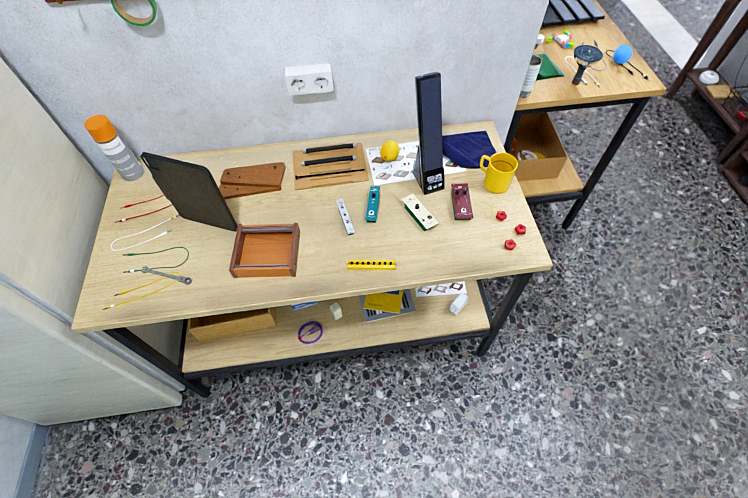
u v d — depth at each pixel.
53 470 1.637
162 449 1.675
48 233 1.074
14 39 1.012
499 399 1.770
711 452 1.656
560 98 1.485
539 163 1.931
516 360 1.859
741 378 1.811
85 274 1.201
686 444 1.672
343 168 1.297
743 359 1.855
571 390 1.788
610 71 1.566
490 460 1.646
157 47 1.077
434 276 1.103
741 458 1.644
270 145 1.368
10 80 1.010
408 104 1.341
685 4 3.438
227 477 1.620
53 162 1.125
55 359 1.171
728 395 1.773
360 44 1.150
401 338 1.601
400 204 1.233
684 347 1.886
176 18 1.026
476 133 1.388
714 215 2.281
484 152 1.329
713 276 2.080
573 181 2.020
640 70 1.569
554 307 1.995
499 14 1.136
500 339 1.912
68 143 1.197
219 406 1.762
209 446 1.679
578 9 1.731
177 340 1.740
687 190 2.377
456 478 1.613
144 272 1.108
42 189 1.072
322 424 1.721
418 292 1.705
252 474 1.625
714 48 2.687
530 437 1.690
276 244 1.153
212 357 1.566
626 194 2.364
